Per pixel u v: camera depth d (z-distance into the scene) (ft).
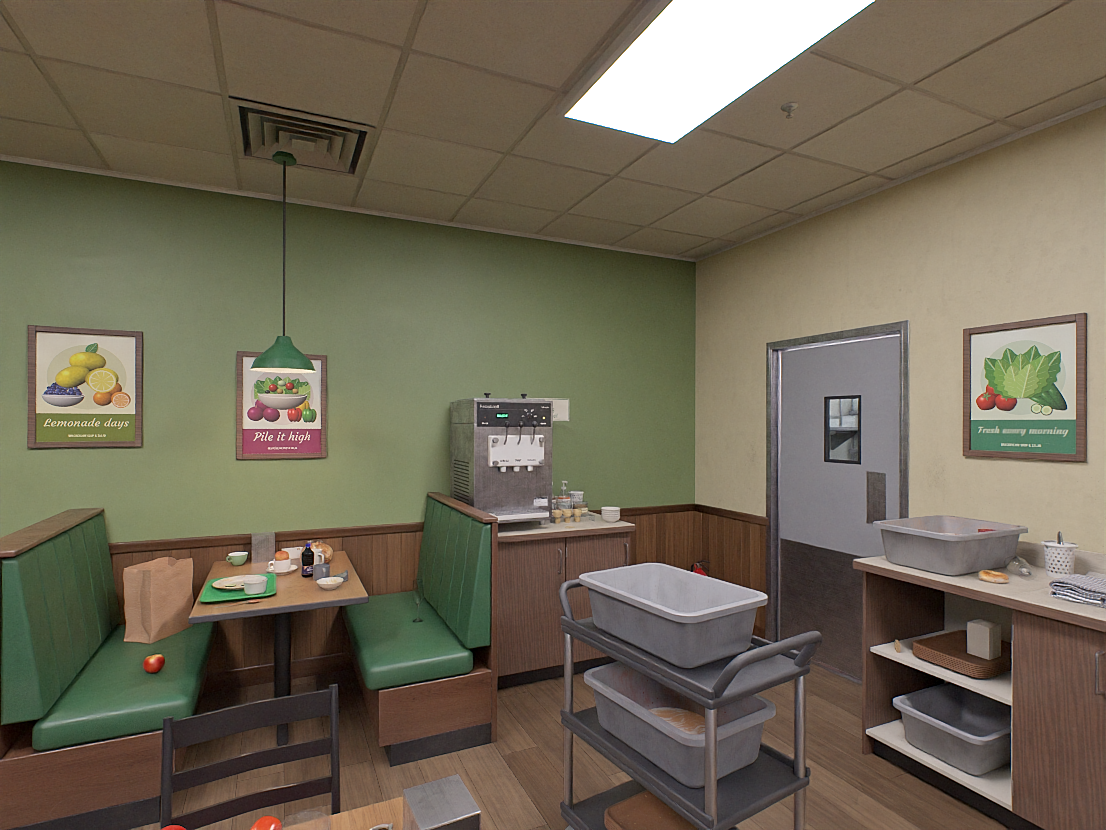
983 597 7.245
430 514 12.101
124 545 10.299
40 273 9.862
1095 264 7.972
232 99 7.927
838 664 11.740
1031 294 8.648
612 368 14.535
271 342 11.333
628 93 7.502
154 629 9.294
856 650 11.377
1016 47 6.805
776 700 10.642
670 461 15.269
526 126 8.649
